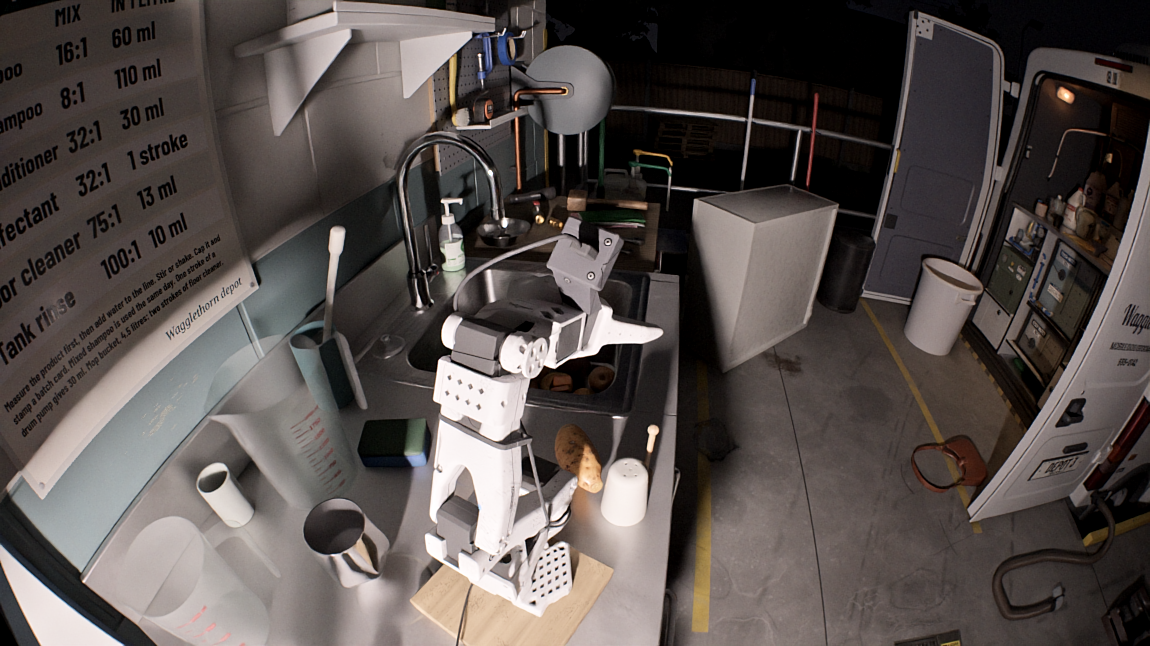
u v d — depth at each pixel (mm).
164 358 384
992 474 1384
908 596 1035
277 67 471
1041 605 767
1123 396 802
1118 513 1110
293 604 364
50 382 217
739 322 1986
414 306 882
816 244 2095
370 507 495
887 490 1429
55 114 181
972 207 2139
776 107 8817
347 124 697
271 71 475
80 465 250
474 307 1056
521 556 369
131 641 248
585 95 1456
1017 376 1916
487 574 340
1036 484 1085
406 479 538
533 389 695
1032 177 1844
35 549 157
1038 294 1800
